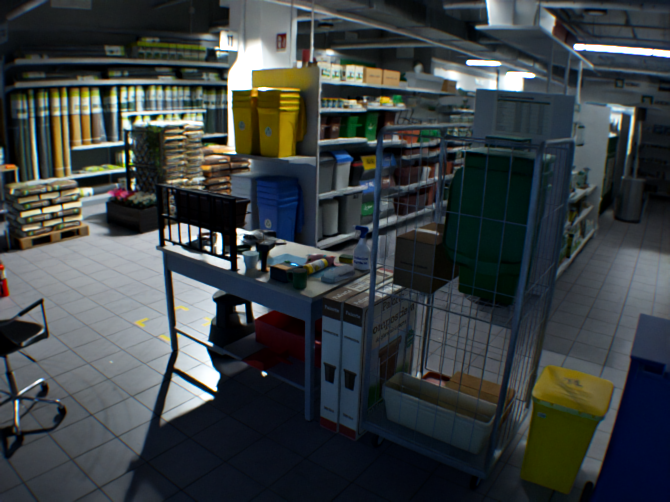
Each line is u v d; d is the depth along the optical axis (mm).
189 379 3207
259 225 5577
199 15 9899
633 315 4371
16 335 2492
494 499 2221
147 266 5341
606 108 6610
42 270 5060
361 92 6664
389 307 2653
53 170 7761
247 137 5430
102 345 3566
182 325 3985
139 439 2563
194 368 3348
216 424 2759
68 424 2609
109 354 3444
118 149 9079
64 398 2854
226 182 8068
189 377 3231
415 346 3784
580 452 2118
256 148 5523
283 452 2557
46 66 7509
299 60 12727
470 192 2111
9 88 6837
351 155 6490
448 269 2404
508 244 2030
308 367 2716
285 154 5307
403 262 2343
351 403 2625
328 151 5813
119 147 9087
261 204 5440
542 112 4447
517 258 2009
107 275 5016
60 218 6126
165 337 3763
